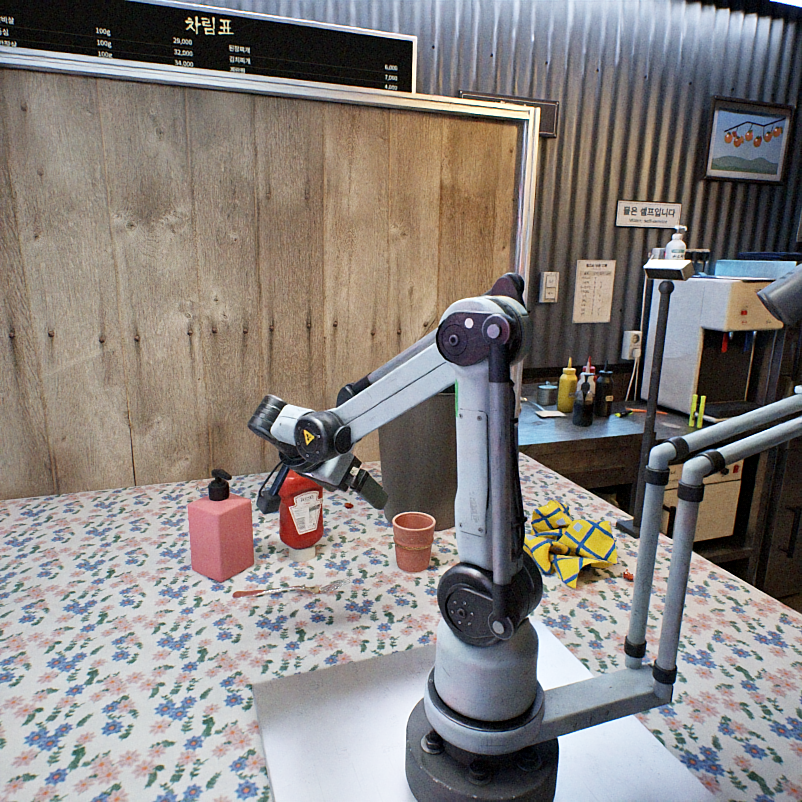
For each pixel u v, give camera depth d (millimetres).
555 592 1009
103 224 1277
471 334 496
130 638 869
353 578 1041
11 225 1221
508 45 2191
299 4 1933
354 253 1477
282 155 1368
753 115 2609
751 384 2526
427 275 1555
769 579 2523
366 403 668
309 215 1419
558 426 2096
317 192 1413
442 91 2161
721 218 2704
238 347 1432
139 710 734
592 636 894
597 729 697
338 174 1420
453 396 1108
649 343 2610
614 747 672
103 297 1309
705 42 2464
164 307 1356
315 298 1469
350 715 711
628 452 2048
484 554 551
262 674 801
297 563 1087
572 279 2518
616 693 629
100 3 1708
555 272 2446
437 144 1485
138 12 1743
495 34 2167
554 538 1151
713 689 789
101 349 1331
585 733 691
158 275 1336
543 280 2431
